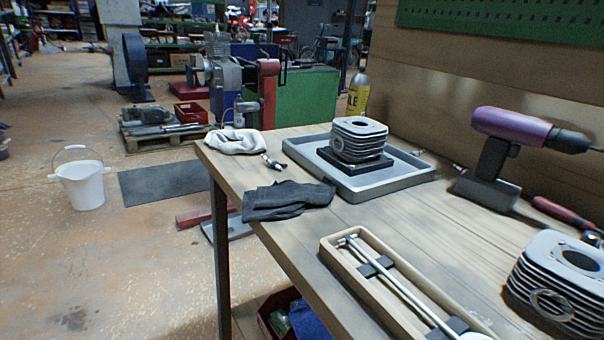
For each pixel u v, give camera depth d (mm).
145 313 1399
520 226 613
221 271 1058
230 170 730
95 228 1878
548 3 621
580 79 614
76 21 8890
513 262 518
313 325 1035
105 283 1528
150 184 2354
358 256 486
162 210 2086
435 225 595
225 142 838
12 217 1911
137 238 1828
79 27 8980
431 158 881
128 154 2770
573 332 398
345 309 412
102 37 9353
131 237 1831
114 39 4317
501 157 638
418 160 779
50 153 2689
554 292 390
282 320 1128
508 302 442
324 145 877
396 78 985
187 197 2245
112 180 2374
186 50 6220
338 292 436
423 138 942
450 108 852
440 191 715
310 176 733
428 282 424
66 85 4636
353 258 481
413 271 442
